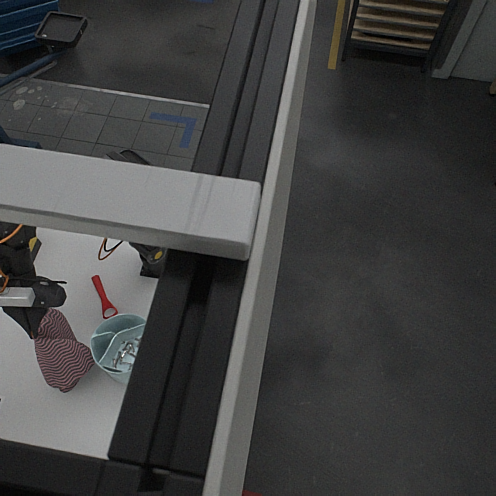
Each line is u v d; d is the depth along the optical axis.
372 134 2.543
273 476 1.748
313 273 2.145
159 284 0.207
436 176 2.416
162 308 0.202
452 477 1.756
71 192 0.210
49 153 0.221
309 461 1.774
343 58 2.786
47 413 1.113
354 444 1.805
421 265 2.173
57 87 2.672
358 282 2.127
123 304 1.246
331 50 2.853
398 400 1.885
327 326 2.027
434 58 2.749
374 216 2.295
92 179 0.214
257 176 0.236
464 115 2.619
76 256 1.311
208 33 2.909
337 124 2.573
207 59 2.799
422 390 1.905
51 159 0.219
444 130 2.565
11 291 0.795
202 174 0.217
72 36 1.859
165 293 0.205
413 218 2.293
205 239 0.201
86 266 1.297
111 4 3.026
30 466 0.172
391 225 2.273
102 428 1.100
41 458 0.174
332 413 1.857
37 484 0.170
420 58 2.832
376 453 1.791
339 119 2.590
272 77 0.269
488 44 2.532
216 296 0.205
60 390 1.082
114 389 1.142
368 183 2.388
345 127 2.564
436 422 1.848
